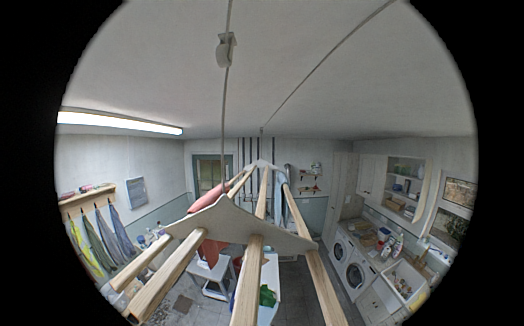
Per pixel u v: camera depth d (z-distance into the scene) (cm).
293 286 129.7
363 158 162.1
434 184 46.9
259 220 21.6
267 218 244.6
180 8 5.9
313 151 230.7
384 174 114.8
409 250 55.4
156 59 15.7
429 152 56.9
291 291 119.9
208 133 159.8
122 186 86.4
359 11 5.8
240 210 21.5
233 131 150.7
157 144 158.0
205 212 21.8
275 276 91.3
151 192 141.0
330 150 229.5
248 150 233.7
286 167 217.1
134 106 34.6
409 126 52.4
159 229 132.9
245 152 234.2
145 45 9.8
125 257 50.3
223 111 20.3
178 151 217.8
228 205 21.5
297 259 193.2
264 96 48.4
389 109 39.7
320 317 61.7
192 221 22.1
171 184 193.8
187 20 9.1
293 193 238.5
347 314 50.6
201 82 32.7
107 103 19.7
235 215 21.6
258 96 48.4
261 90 42.7
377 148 155.4
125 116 39.5
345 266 126.0
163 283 6.8
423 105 20.9
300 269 166.2
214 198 50.1
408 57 8.4
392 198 113.9
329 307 7.7
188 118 74.8
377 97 33.2
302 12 9.9
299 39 16.8
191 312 58.0
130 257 62.9
